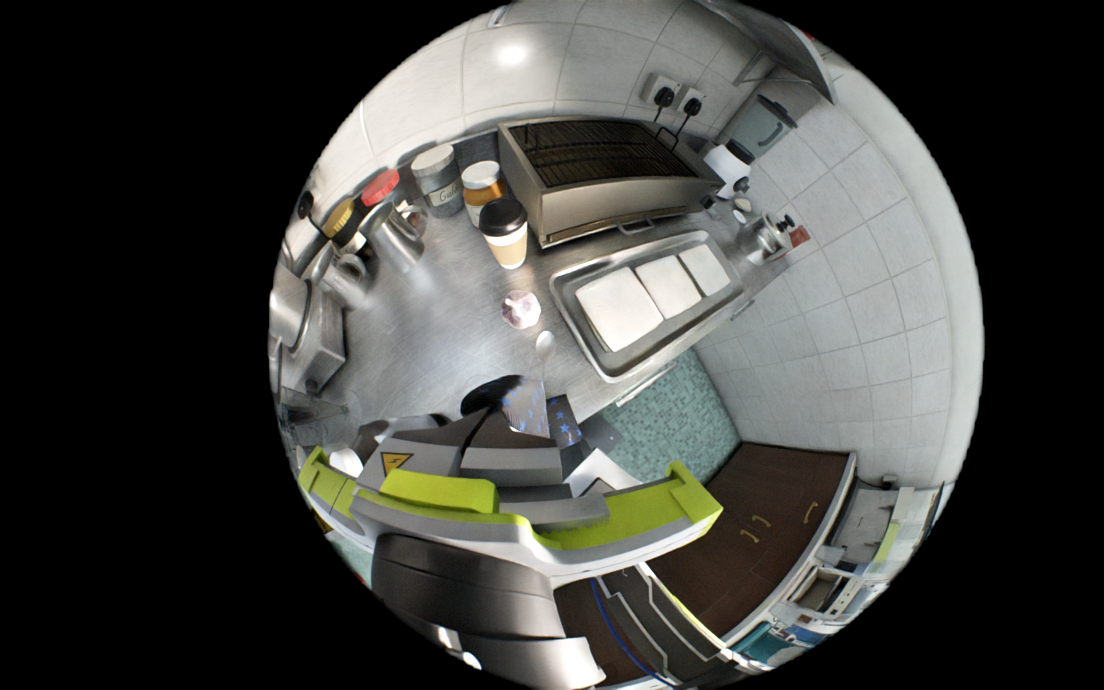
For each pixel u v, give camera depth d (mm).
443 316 240
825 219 419
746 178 465
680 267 382
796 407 846
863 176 222
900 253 230
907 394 299
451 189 221
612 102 301
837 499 433
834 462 610
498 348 262
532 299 260
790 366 807
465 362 241
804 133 290
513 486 58
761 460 1018
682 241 420
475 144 235
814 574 276
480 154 265
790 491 676
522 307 247
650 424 1179
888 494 277
